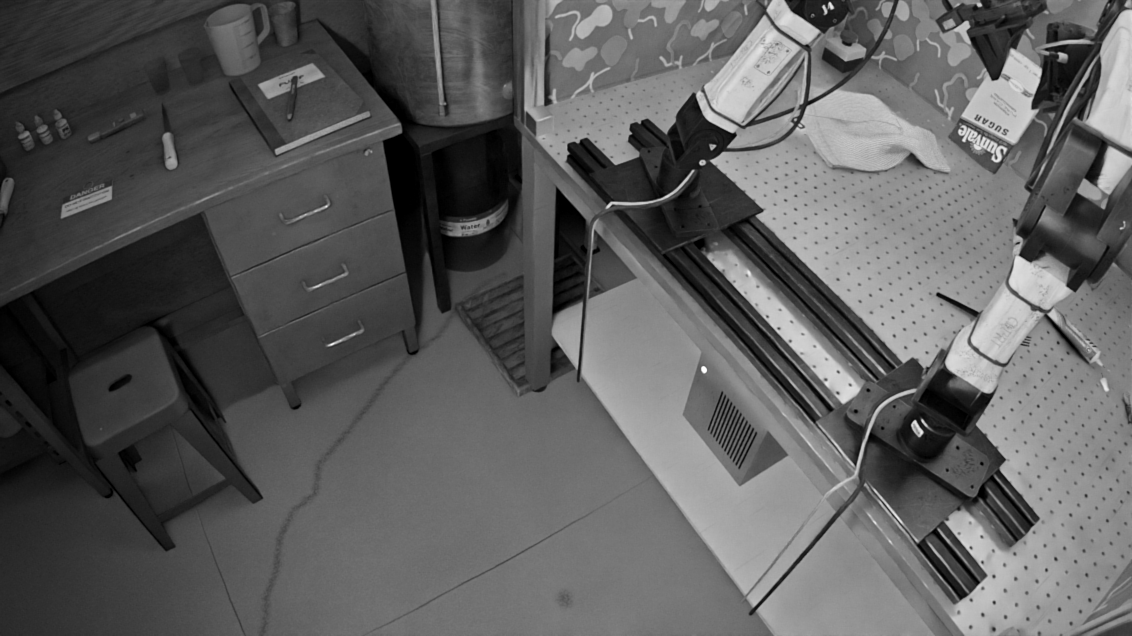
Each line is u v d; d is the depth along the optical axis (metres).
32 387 1.693
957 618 0.703
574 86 1.303
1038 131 1.178
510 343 2.000
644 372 1.668
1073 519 0.779
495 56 1.528
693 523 1.425
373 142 1.355
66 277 1.642
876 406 0.792
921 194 1.195
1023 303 0.572
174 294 1.988
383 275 1.659
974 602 0.714
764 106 0.926
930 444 0.756
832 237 1.105
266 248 1.404
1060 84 0.668
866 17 1.456
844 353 0.943
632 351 1.706
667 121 1.286
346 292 1.625
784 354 0.901
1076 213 0.486
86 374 1.333
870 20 1.450
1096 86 0.552
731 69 0.916
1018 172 1.262
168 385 1.331
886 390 0.858
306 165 1.299
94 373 1.336
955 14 0.841
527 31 1.112
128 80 1.475
